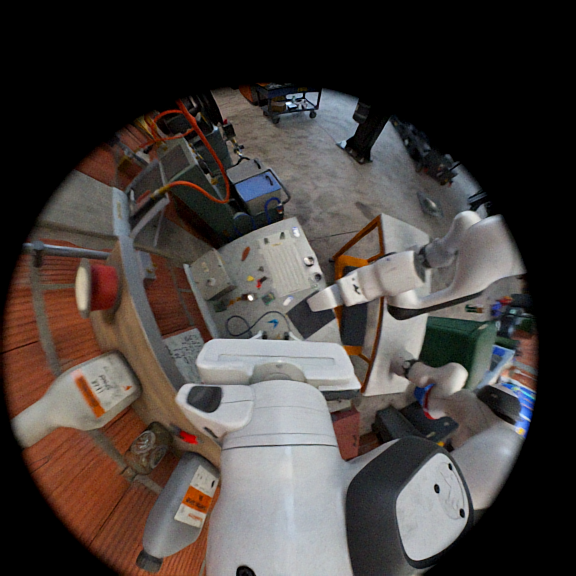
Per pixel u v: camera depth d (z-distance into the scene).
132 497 0.100
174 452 0.245
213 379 0.136
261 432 0.064
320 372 0.137
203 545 0.127
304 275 0.529
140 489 0.126
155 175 0.133
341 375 0.135
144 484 0.141
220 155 0.325
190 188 0.273
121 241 0.088
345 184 0.762
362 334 1.121
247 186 0.456
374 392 0.661
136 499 0.104
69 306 0.092
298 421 0.068
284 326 0.629
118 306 0.123
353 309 1.057
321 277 0.533
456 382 0.211
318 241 1.129
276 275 0.542
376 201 0.776
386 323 0.525
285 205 0.998
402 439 0.056
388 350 0.569
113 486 0.083
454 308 0.996
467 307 0.870
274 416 0.071
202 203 0.390
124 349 0.148
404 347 0.549
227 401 0.086
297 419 0.069
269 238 0.483
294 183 0.857
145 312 0.134
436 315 1.132
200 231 0.810
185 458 0.201
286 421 0.068
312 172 0.753
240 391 0.091
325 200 0.912
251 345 0.175
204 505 0.148
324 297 0.295
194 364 0.476
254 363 0.150
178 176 0.192
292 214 1.037
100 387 0.098
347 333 1.138
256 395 0.086
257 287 0.572
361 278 0.235
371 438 1.833
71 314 0.098
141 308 0.128
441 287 0.967
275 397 0.082
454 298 0.111
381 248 0.427
